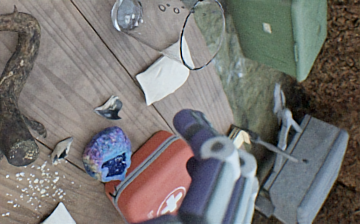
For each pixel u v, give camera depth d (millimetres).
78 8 381
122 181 470
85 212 506
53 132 414
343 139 2295
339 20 1883
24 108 378
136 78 473
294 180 2357
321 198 2428
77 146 446
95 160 416
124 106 476
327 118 2846
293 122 2248
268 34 1734
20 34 330
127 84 465
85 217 511
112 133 433
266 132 3153
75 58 399
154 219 78
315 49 1687
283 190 2364
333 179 2621
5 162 385
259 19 1704
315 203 2202
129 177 472
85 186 483
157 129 544
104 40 417
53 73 387
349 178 3439
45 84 385
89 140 456
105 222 551
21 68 319
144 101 499
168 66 465
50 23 365
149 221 78
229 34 1980
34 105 385
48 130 408
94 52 413
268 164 3703
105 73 434
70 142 429
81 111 430
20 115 258
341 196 3602
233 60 2130
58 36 376
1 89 282
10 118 246
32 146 227
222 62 2025
